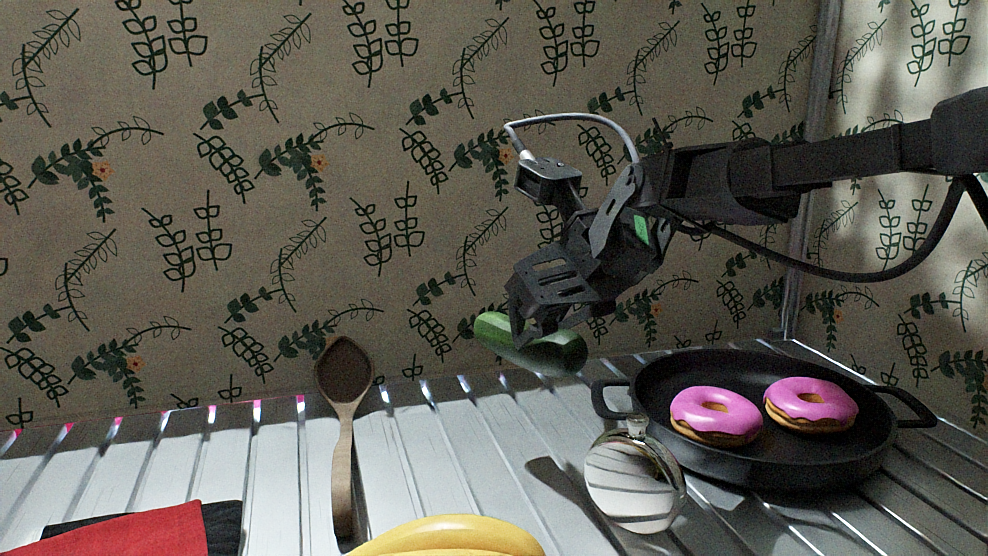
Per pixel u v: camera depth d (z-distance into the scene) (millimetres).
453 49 842
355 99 826
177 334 847
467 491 723
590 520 657
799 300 1078
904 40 858
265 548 619
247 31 773
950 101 268
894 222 895
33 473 736
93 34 733
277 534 638
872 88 911
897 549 617
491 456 767
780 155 380
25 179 754
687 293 1039
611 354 1032
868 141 328
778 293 1087
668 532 651
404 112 847
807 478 673
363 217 870
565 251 593
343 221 864
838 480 680
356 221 869
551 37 871
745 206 424
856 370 979
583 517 662
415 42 827
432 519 518
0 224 760
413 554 482
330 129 828
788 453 759
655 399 881
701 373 937
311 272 871
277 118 808
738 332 1087
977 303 793
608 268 540
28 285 785
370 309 907
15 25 712
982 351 792
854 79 939
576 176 599
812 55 982
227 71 779
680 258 1018
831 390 818
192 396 874
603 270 544
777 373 920
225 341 866
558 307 577
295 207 843
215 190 812
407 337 933
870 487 709
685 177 478
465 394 914
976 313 795
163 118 775
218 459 761
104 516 639
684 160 477
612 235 535
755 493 699
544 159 625
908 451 777
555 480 722
